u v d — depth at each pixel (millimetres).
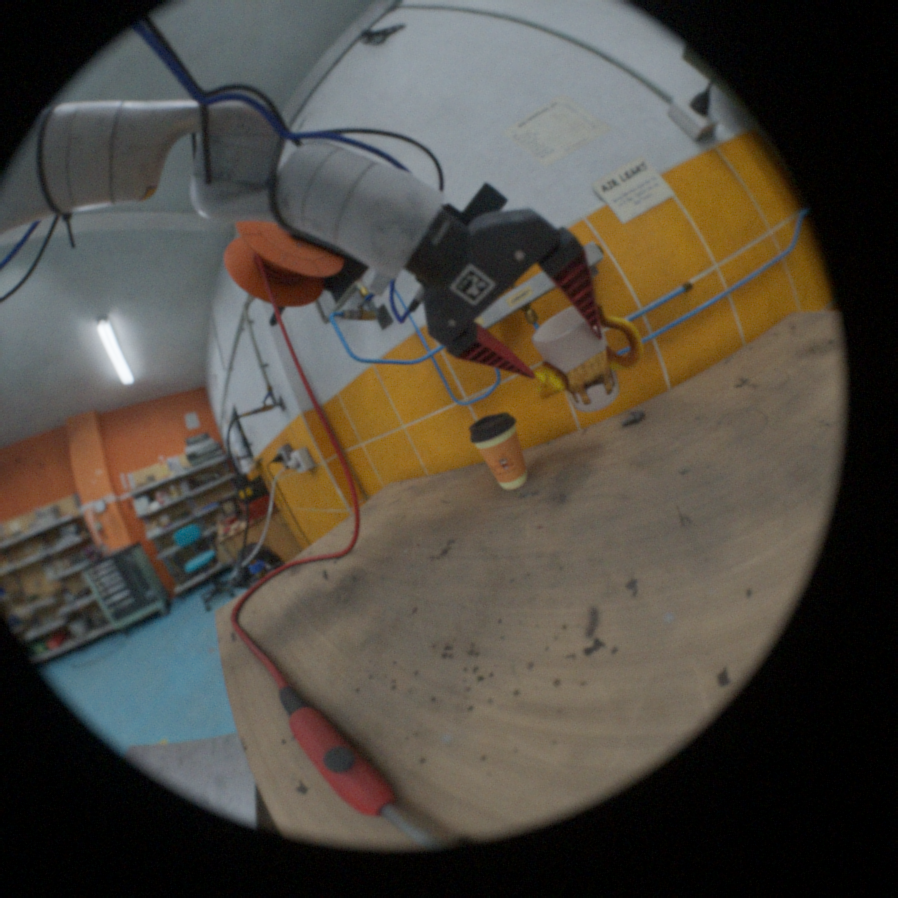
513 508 259
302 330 820
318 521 948
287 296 494
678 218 134
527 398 409
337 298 661
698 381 165
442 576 203
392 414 632
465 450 521
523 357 397
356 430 745
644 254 205
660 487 119
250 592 272
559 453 314
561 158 228
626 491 152
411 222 107
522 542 192
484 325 362
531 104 197
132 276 914
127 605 743
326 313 713
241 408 1317
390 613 173
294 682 96
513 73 167
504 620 115
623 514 132
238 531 1105
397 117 368
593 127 155
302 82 485
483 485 369
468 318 171
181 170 596
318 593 245
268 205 103
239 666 109
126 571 950
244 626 184
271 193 95
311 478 845
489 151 301
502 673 72
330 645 143
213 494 2620
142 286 1057
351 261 593
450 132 323
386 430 661
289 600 240
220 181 86
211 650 687
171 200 716
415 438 603
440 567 220
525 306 319
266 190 97
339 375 742
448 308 168
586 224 253
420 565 239
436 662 100
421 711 61
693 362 188
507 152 282
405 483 601
